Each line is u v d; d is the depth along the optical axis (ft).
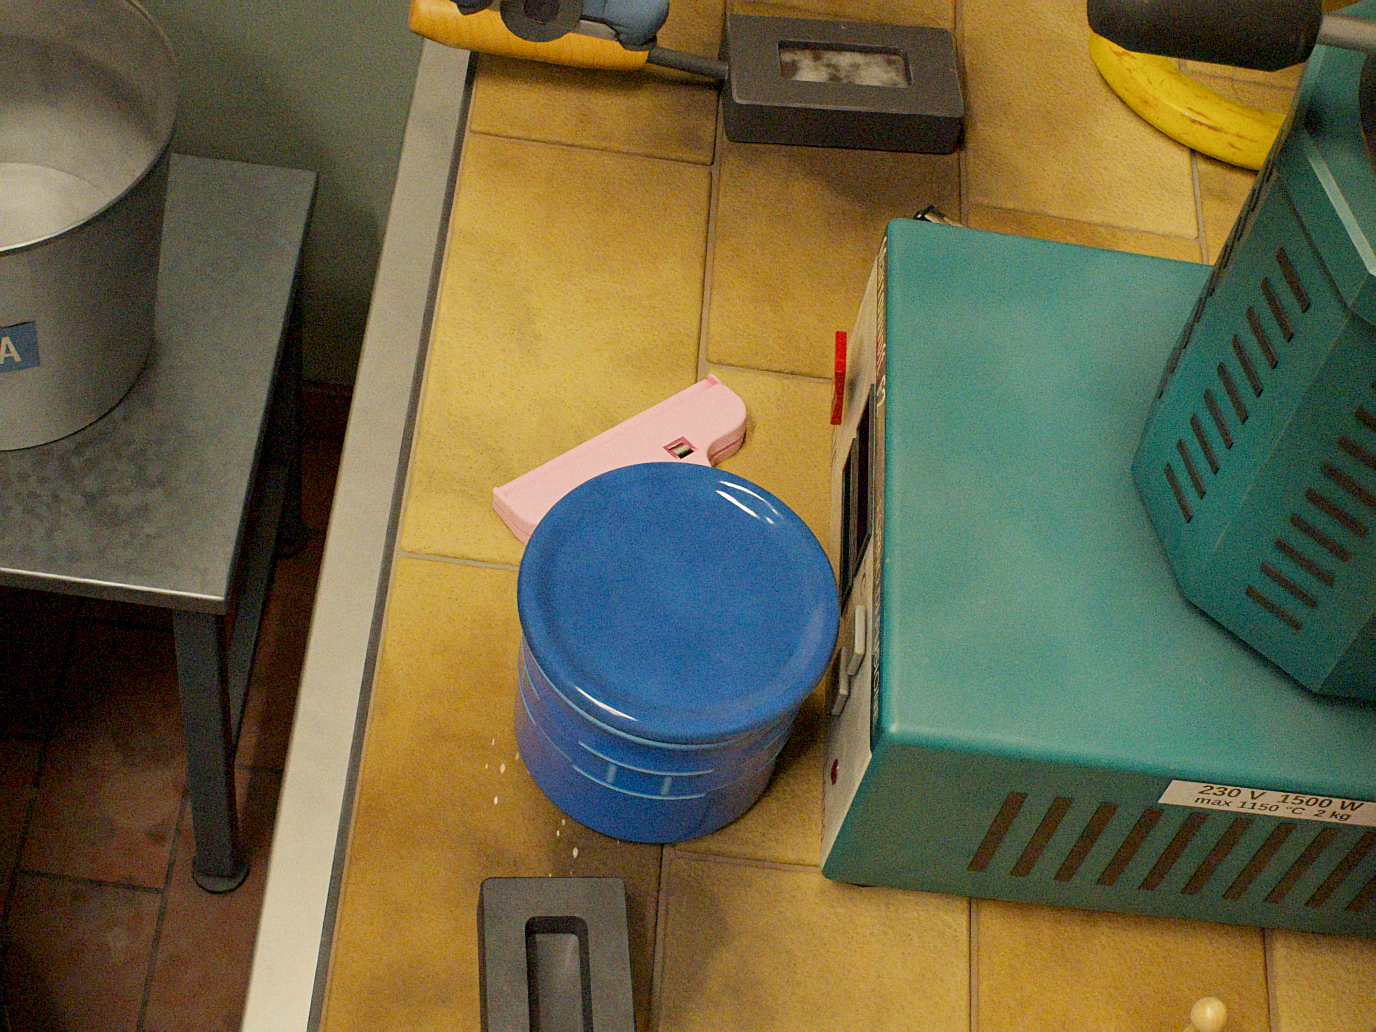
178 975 5.749
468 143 3.342
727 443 3.031
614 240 3.264
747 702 2.486
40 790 5.990
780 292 3.253
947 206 3.400
